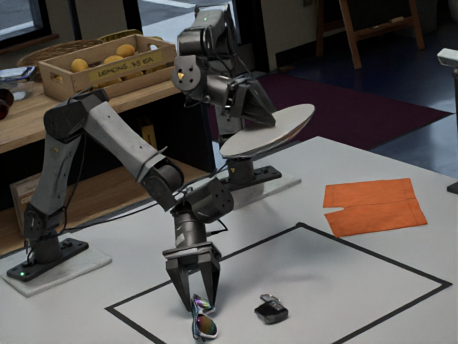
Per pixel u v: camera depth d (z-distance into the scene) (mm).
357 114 5559
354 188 2471
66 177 2190
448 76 5982
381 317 1901
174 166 2051
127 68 3450
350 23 6319
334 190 2477
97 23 5793
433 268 2049
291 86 6197
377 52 6654
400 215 2294
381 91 5892
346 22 6307
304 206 2420
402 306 1927
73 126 2059
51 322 2061
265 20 6480
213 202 1968
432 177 2474
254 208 2450
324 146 2770
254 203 2478
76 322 2047
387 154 4975
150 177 2015
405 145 5053
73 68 3521
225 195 2000
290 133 1950
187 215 2021
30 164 3653
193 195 1995
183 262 2009
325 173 2592
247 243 2277
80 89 3372
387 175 2524
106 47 3689
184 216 2021
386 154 4977
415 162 4831
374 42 6889
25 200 3319
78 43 3991
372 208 2350
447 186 2382
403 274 2043
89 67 3626
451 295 1939
